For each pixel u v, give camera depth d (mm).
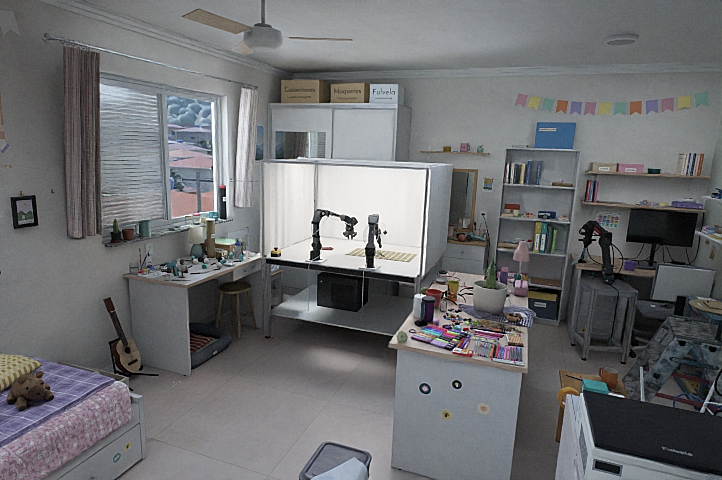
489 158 4861
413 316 2741
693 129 4182
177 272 3435
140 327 3504
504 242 4785
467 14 2876
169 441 2673
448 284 3037
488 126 4808
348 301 4236
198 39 3826
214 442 2678
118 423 2307
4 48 2524
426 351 2287
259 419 2918
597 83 4388
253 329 4339
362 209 4761
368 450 2654
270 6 2851
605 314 4188
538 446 2744
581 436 1314
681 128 4213
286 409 3039
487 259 5054
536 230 4559
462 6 2722
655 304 4017
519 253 3239
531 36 3358
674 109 4207
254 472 2444
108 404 2269
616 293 3770
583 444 1269
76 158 2841
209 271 3591
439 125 4986
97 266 3226
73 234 2958
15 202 2639
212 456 2558
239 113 4456
